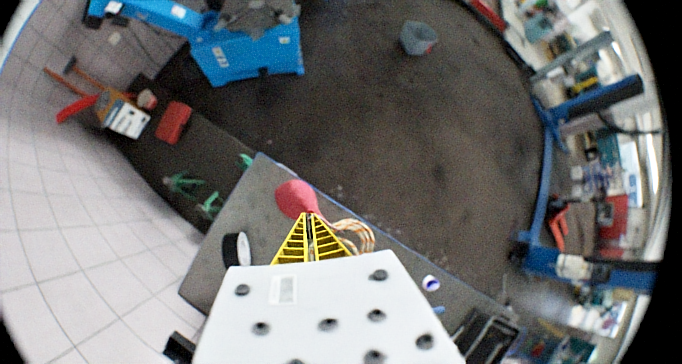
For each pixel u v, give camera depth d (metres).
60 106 0.563
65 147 0.505
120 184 0.858
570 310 2.079
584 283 0.637
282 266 0.081
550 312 1.855
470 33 2.054
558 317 1.924
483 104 1.884
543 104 2.139
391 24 1.840
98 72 0.808
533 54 2.461
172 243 0.858
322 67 1.671
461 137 1.775
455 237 1.658
